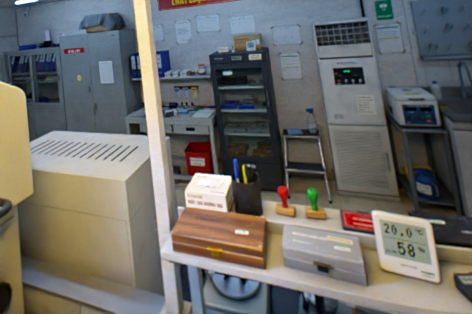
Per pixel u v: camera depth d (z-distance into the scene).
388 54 3.258
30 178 1.040
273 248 0.755
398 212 2.781
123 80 4.086
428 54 3.102
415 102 2.725
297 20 3.639
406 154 2.705
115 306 0.964
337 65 3.170
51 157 1.386
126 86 4.129
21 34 5.478
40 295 1.070
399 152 3.194
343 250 0.667
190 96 4.157
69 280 1.086
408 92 2.871
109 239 1.119
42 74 5.228
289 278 0.666
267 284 1.185
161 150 0.930
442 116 2.679
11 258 1.015
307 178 3.504
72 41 4.446
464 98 2.897
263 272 0.689
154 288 1.180
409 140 3.163
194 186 0.954
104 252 1.126
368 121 3.043
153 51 0.972
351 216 0.817
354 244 0.680
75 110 4.390
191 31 4.180
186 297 1.252
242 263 0.714
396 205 2.878
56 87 5.094
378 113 3.011
